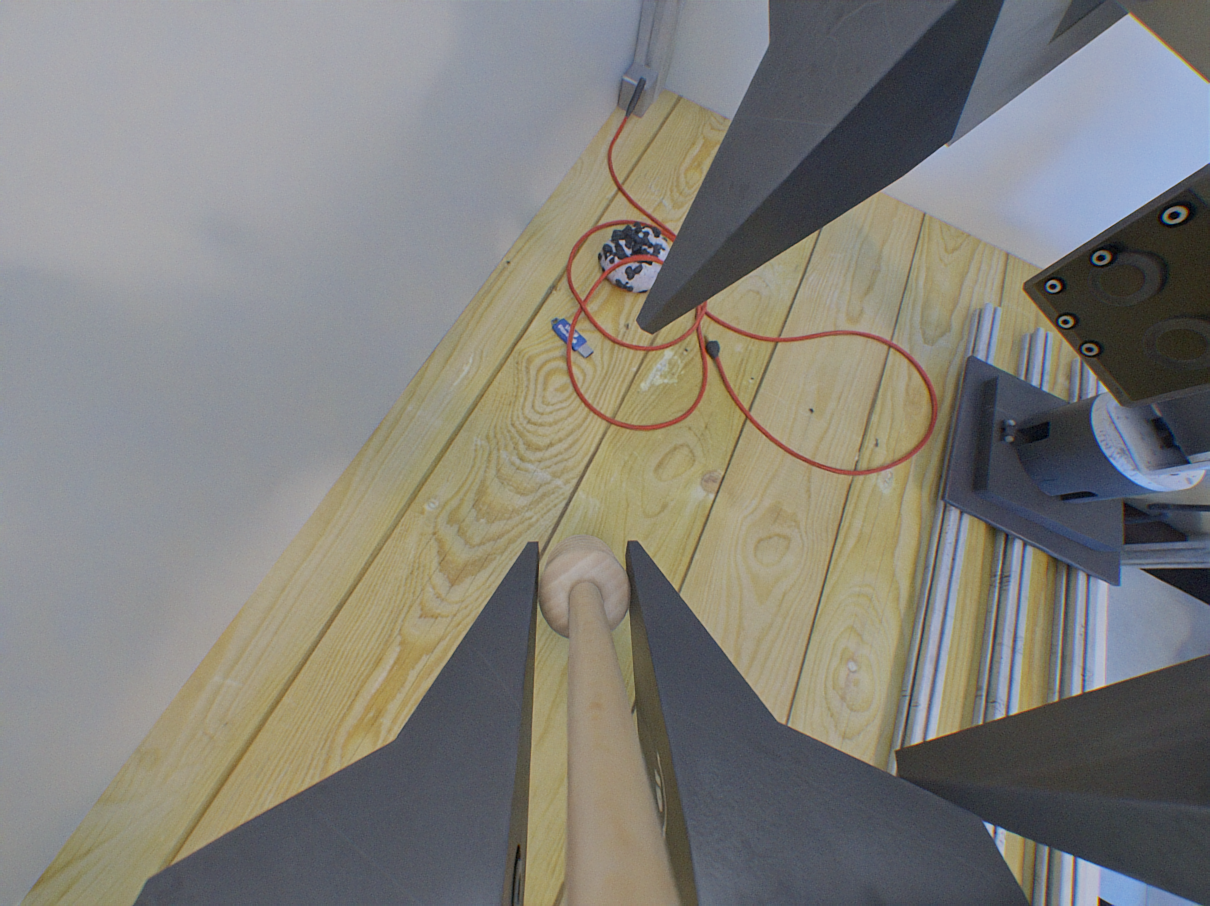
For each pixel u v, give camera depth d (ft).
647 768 0.230
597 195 1.603
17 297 0.446
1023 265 1.792
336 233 0.778
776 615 1.197
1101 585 1.372
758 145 0.200
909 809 0.165
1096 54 1.259
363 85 0.691
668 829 0.183
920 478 1.399
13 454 0.503
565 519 1.204
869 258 1.686
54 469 0.548
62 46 0.397
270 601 1.046
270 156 0.611
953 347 1.597
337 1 0.597
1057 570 1.351
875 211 1.777
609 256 1.406
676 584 1.187
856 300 1.607
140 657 0.820
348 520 1.128
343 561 1.095
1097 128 1.385
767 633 1.178
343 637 1.042
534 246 1.490
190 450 0.712
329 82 0.639
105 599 0.697
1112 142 1.397
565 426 1.293
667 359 1.415
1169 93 1.261
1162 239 0.274
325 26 0.598
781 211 0.219
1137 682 0.195
